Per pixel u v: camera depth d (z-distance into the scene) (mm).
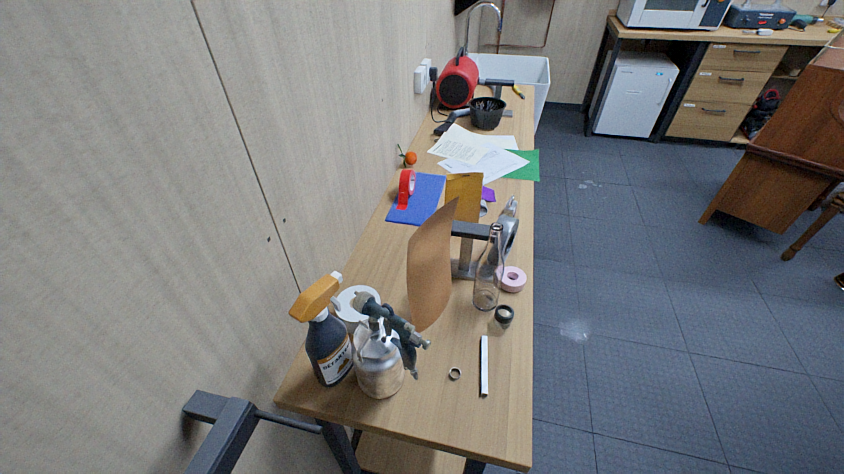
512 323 823
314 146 711
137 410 410
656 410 1544
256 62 513
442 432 652
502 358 759
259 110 535
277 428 740
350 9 772
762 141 2007
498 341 789
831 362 1696
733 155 3134
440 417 672
